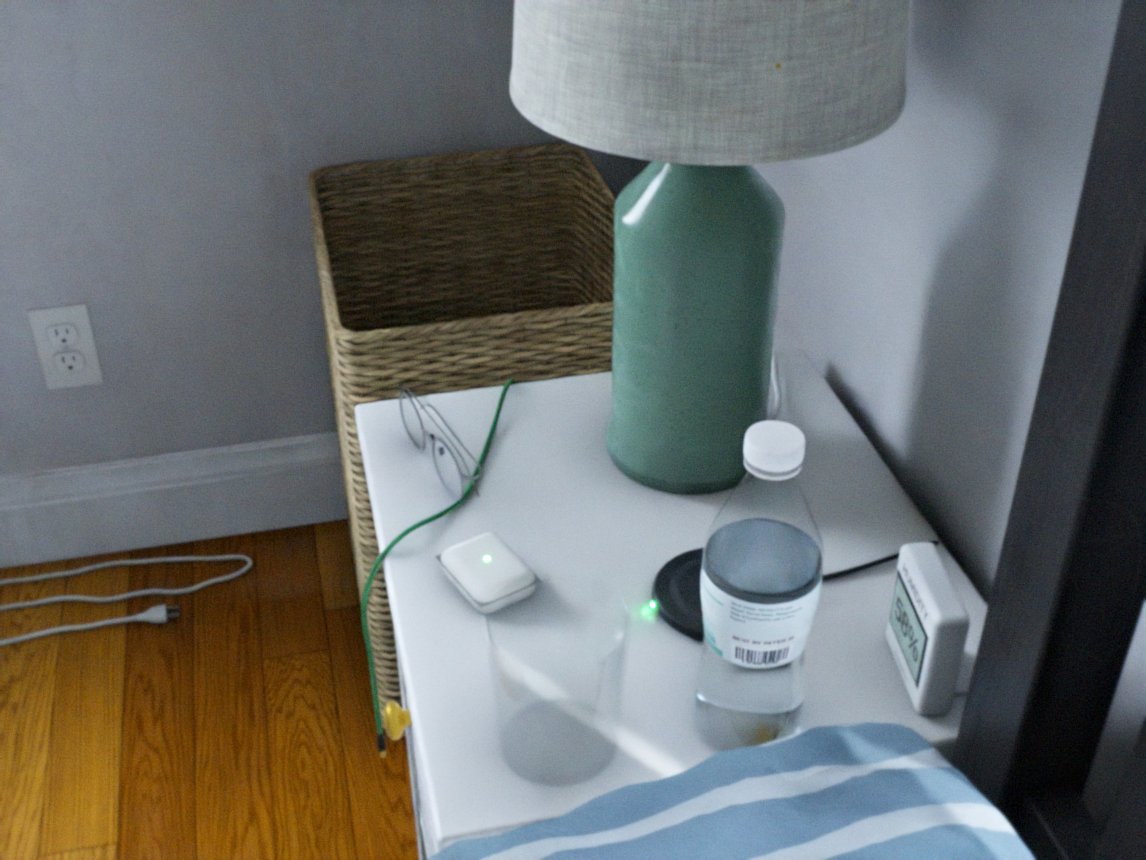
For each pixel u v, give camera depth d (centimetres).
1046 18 75.7
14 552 178.8
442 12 153.7
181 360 170.6
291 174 160.3
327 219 159.3
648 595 88.7
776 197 90.4
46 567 180.2
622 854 47.9
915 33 91.3
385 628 145.9
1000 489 88.4
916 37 91.2
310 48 152.5
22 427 170.6
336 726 156.7
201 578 178.3
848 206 106.3
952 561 91.3
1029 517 63.3
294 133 157.6
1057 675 65.0
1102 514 59.4
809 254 115.6
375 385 127.9
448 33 155.3
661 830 49.6
